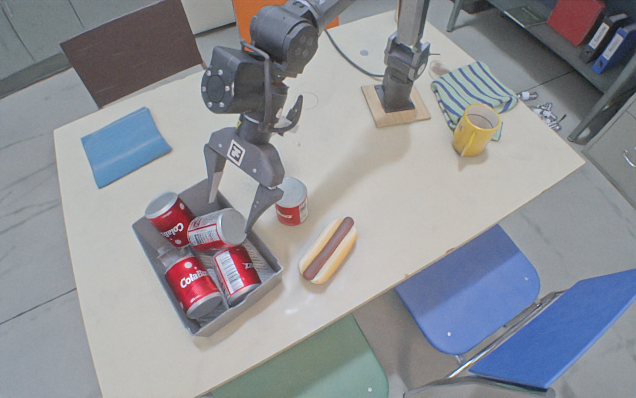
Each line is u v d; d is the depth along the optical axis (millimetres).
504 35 2281
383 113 831
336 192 724
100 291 605
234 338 572
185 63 1183
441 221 693
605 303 605
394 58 723
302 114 837
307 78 905
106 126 804
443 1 2482
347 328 863
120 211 692
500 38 2259
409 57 715
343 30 1020
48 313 1273
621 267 1412
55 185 1588
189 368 545
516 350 663
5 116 1840
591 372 1189
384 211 702
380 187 732
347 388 791
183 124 816
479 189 734
